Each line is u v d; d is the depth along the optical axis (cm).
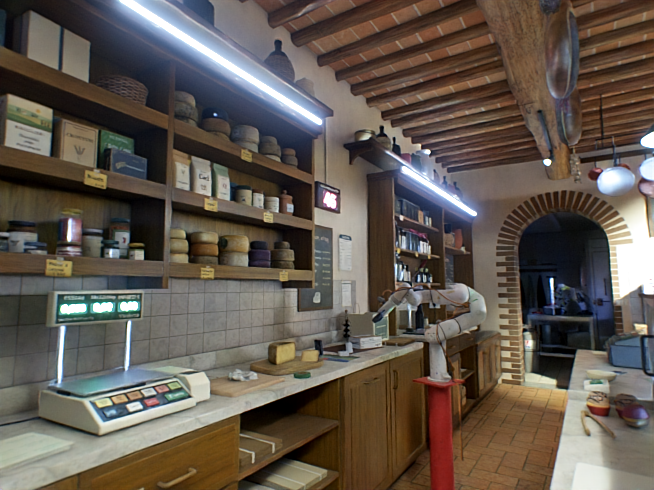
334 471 215.2
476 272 610.9
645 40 314.3
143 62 181.4
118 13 155.2
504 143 507.2
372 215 387.2
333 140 343.3
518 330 576.0
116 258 156.4
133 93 167.3
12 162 127.7
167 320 197.9
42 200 155.5
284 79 244.7
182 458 132.1
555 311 723.6
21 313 148.2
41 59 143.0
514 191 593.1
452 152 538.3
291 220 245.7
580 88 386.2
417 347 312.7
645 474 97.6
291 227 266.5
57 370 140.9
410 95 382.2
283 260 249.6
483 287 603.9
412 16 282.0
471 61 324.8
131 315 162.2
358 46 307.8
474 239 616.5
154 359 191.0
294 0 266.1
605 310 788.5
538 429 393.6
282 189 278.9
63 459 104.4
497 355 561.1
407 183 395.3
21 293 148.6
